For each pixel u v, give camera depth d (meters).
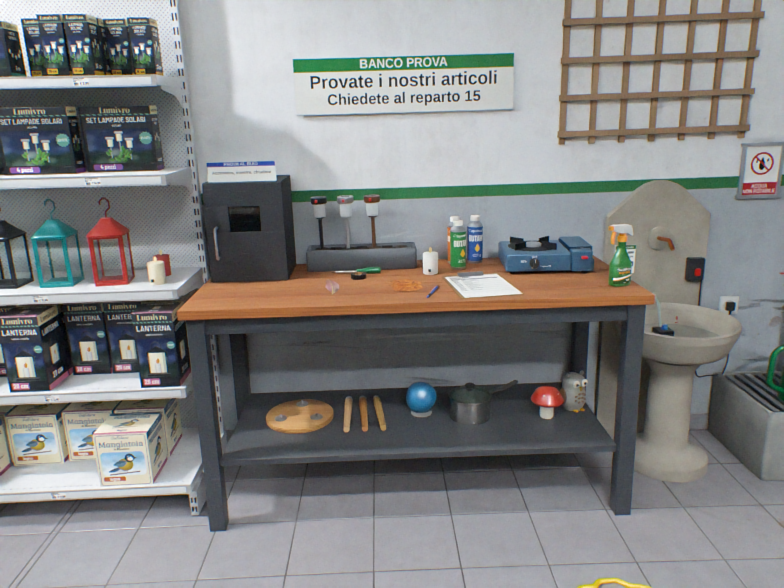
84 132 2.421
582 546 2.307
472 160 2.749
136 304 2.547
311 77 2.630
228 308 2.208
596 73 2.655
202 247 2.765
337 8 2.580
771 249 2.886
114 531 2.470
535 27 2.617
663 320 2.883
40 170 2.400
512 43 2.631
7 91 2.548
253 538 2.400
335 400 2.859
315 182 2.757
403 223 2.813
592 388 3.042
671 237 2.816
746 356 3.018
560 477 2.735
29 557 2.345
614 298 2.224
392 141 2.720
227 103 2.663
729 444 2.905
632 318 2.266
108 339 2.582
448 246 2.740
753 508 2.503
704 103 2.713
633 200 2.769
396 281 2.487
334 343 2.950
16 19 2.482
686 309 2.852
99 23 2.317
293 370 2.980
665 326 2.774
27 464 2.671
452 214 2.808
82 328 2.565
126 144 2.436
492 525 2.433
